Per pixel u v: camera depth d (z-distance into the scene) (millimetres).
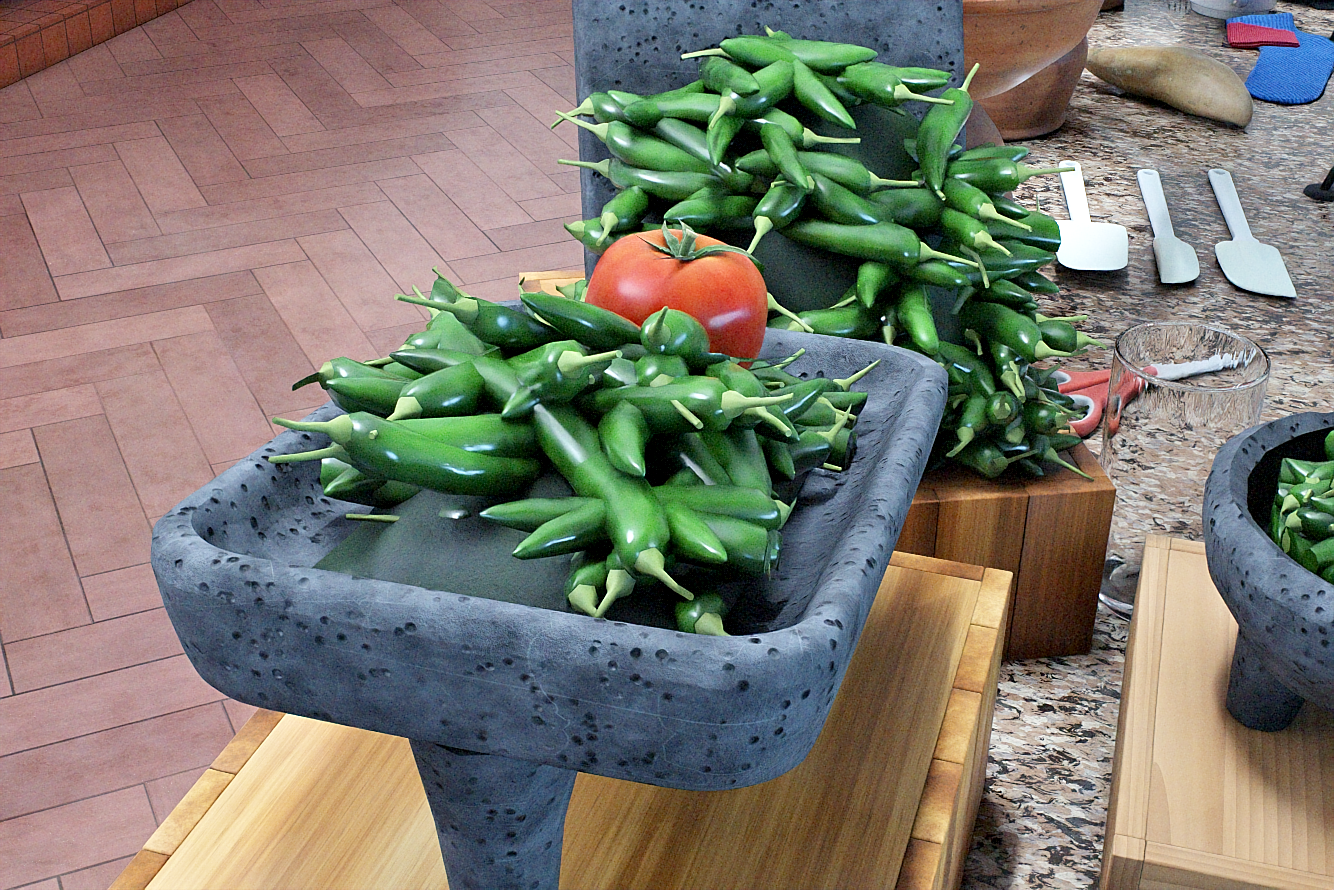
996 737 835
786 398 493
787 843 597
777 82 845
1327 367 1184
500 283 3491
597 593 489
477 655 458
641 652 446
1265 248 1342
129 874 578
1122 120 1623
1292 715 730
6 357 3178
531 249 3642
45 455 2871
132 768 2193
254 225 3734
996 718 848
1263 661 696
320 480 546
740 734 452
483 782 491
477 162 4083
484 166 4061
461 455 504
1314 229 1399
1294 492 692
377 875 580
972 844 770
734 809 612
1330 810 689
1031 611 875
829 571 499
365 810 608
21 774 2179
